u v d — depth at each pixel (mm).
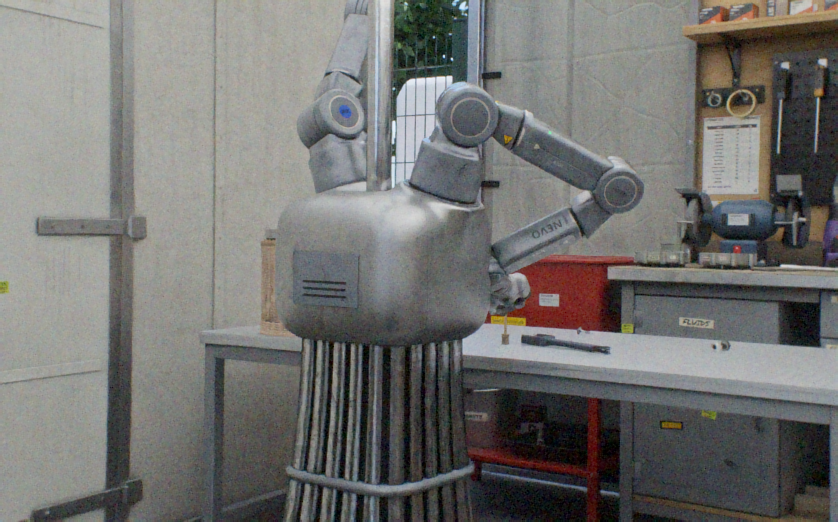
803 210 3405
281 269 2084
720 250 3485
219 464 2865
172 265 3058
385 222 1937
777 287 2993
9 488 2628
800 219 3405
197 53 3125
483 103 2002
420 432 2020
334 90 2234
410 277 1939
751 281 2985
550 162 2065
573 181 2082
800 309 3167
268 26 3379
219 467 2865
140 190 2955
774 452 2997
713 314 3086
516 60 4243
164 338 3040
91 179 2805
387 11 2101
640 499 3215
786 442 3058
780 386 2028
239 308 3292
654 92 3930
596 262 3382
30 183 2653
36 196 2668
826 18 3340
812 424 3300
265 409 3404
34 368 2671
